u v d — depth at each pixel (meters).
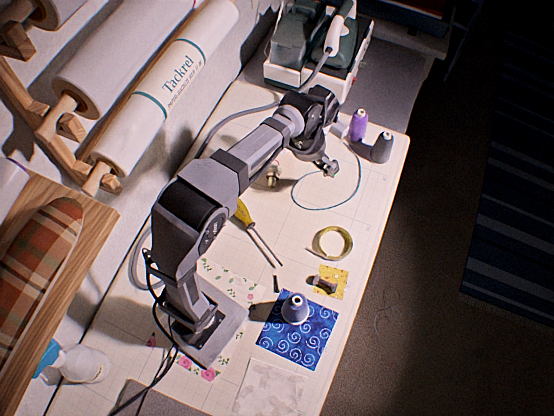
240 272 0.904
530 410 1.517
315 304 0.874
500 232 1.911
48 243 0.376
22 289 0.353
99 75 0.473
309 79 1.020
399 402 1.555
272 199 0.990
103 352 0.801
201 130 1.112
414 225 1.928
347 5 0.995
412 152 2.123
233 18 0.774
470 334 1.685
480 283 1.789
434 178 2.052
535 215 1.958
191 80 0.710
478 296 1.761
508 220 1.942
